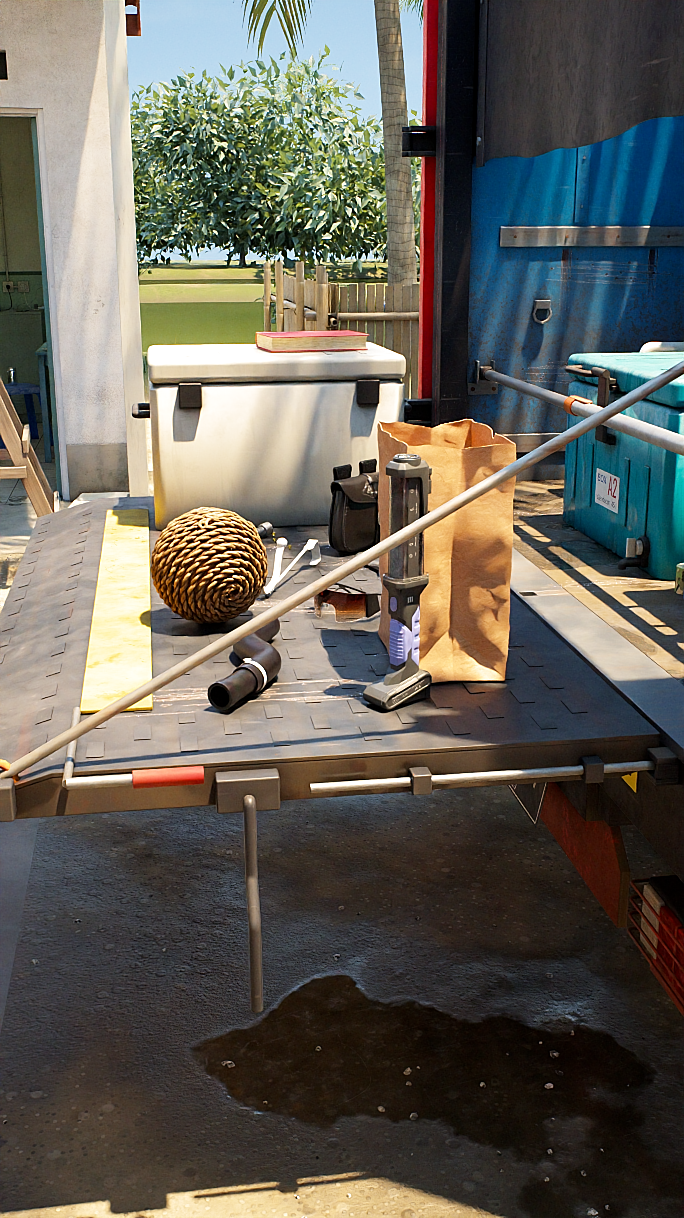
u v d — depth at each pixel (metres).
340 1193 1.850
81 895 2.704
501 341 3.286
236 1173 1.891
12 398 9.892
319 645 2.006
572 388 2.785
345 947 2.500
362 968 2.427
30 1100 2.054
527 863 2.837
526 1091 2.072
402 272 13.660
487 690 1.800
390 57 13.132
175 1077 2.110
